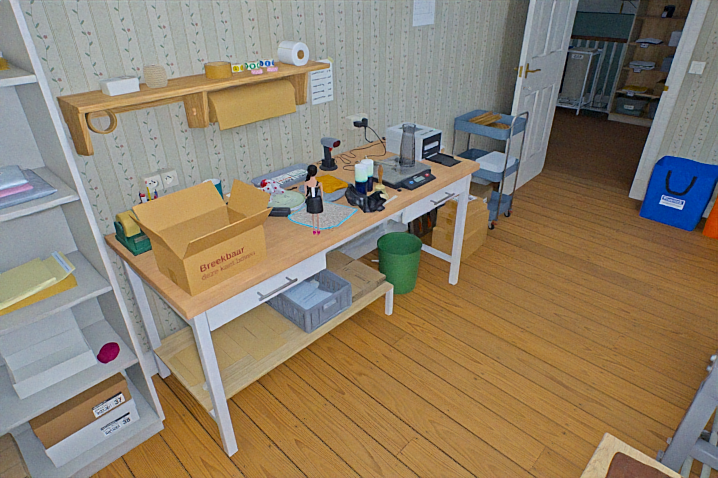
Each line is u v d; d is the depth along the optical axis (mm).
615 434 1893
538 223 3490
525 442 1864
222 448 1850
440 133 2471
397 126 2543
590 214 3611
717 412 1925
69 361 1593
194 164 1971
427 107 3064
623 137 5281
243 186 1613
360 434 1902
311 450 1840
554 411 1995
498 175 3159
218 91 1819
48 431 1595
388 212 1953
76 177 1315
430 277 2879
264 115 1947
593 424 1936
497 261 3033
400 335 2420
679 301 2653
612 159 4665
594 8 6728
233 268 1510
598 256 3078
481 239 3176
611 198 3863
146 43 1661
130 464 1792
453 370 2205
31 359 1668
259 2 1924
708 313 2558
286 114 2234
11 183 1268
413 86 2875
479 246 3191
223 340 2108
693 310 2581
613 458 1310
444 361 2256
